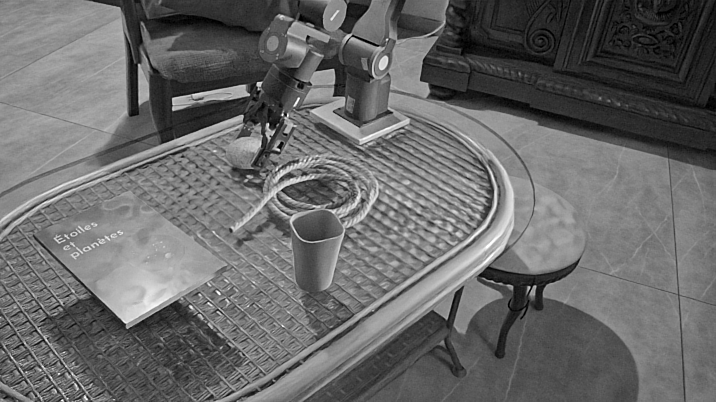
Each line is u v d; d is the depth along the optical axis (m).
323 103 1.341
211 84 1.653
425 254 0.988
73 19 2.838
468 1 2.281
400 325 0.890
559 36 2.297
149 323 0.829
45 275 0.881
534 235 1.352
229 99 2.155
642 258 1.813
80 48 2.601
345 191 1.099
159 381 0.759
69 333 0.802
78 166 1.936
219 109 2.102
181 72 1.563
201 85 1.640
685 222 1.974
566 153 2.248
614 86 2.278
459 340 1.509
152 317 0.838
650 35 2.129
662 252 1.843
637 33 2.144
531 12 2.296
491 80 2.380
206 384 0.762
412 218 1.053
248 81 1.706
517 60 2.387
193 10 1.595
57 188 1.026
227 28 1.737
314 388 0.792
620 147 2.319
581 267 1.760
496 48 2.417
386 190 1.114
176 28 1.710
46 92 2.286
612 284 1.712
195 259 0.800
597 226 1.917
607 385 1.434
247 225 1.004
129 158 1.109
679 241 1.892
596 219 1.946
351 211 1.014
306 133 1.239
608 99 2.242
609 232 1.898
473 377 1.424
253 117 1.111
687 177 2.193
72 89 2.319
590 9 2.161
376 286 0.921
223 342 0.813
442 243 1.011
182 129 2.003
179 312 0.844
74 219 0.842
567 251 1.336
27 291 0.852
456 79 2.388
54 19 2.824
